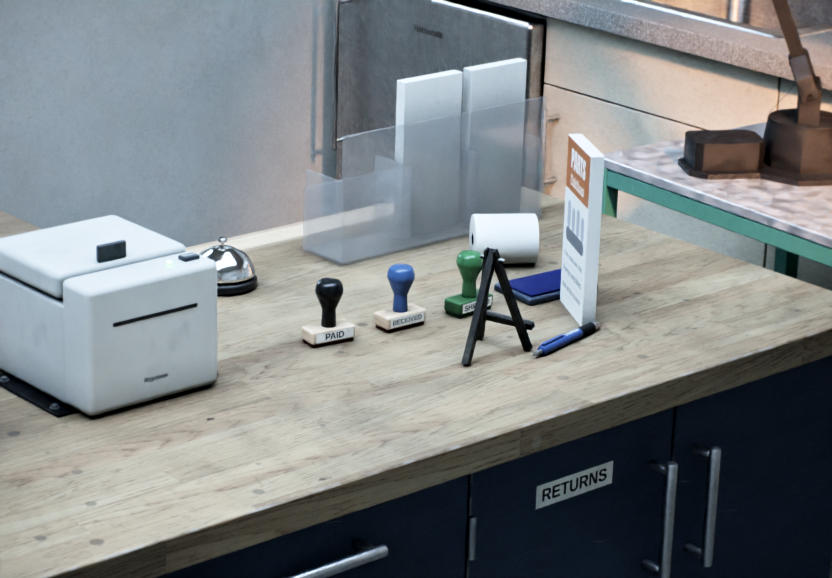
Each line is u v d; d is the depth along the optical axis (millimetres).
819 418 2928
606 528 2713
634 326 2824
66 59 4711
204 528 2263
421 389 2612
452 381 2638
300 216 5230
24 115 4681
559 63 4606
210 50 4941
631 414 2636
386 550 2427
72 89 4740
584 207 2780
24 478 2356
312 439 2470
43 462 2395
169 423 2501
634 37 4384
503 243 2994
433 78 3064
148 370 2531
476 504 2556
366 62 4988
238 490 2343
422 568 2527
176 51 4884
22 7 4611
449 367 2679
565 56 4590
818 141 3719
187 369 2566
